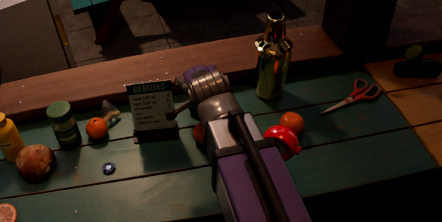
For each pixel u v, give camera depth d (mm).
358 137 773
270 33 785
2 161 1008
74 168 927
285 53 791
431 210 1436
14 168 979
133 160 899
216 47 1033
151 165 876
